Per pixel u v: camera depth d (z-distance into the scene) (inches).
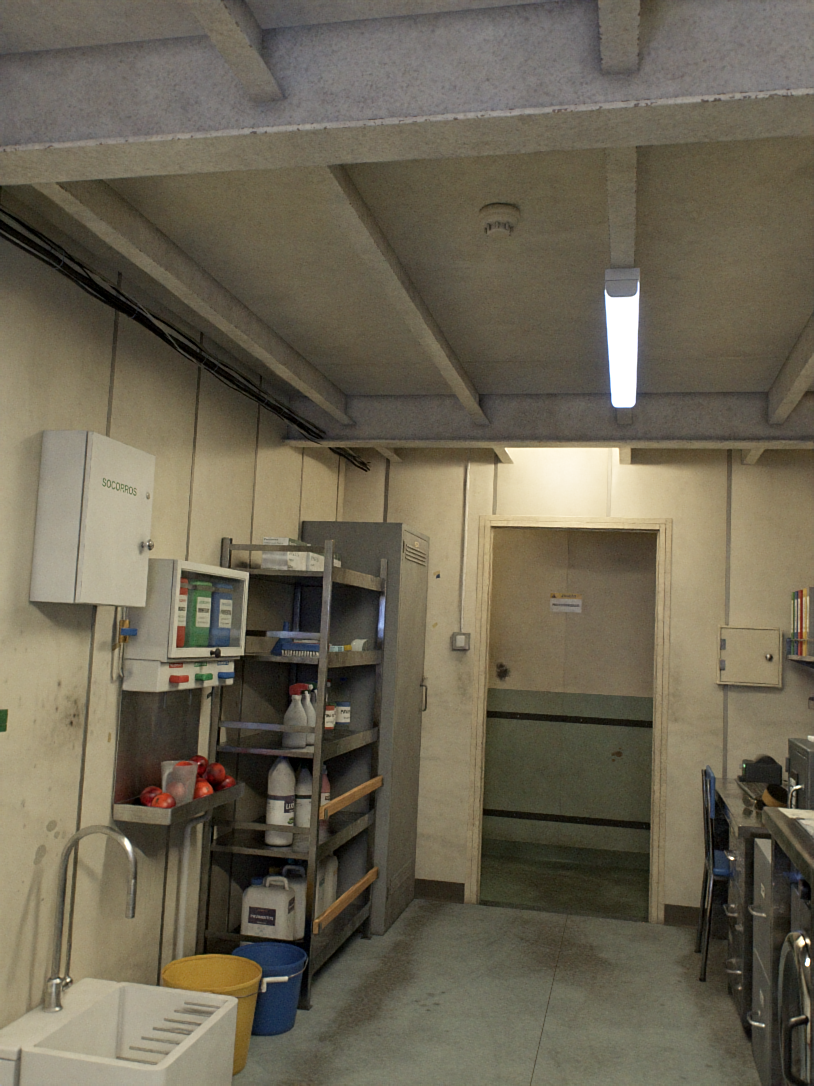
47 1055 93.96
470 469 208.72
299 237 106.03
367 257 96.40
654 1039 135.49
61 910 105.40
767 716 190.96
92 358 113.56
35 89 72.90
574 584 247.55
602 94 63.46
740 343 135.87
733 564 195.19
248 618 162.19
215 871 151.53
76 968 113.39
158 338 129.18
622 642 243.57
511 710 247.75
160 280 105.61
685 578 196.91
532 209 96.45
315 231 104.23
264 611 169.25
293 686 149.97
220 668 138.46
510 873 226.93
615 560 245.95
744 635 190.45
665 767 193.89
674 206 94.36
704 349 139.38
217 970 128.04
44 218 103.72
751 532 195.07
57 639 107.99
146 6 67.36
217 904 152.59
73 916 112.34
